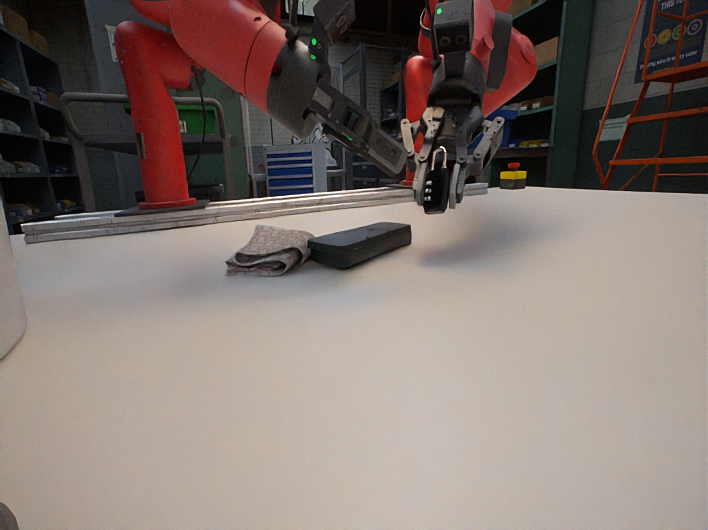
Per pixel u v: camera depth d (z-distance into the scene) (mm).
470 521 101
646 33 2875
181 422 146
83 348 215
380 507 106
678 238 413
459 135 360
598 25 3220
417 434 134
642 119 2344
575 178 3569
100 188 5349
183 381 176
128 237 608
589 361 176
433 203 342
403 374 173
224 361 193
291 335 220
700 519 99
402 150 306
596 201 775
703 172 2622
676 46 2701
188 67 711
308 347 204
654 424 134
